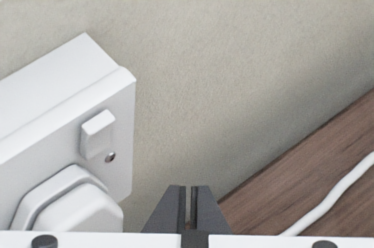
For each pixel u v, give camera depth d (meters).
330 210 0.540
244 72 0.514
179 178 0.554
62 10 0.358
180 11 0.420
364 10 0.574
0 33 0.342
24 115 0.352
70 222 0.362
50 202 0.368
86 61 0.369
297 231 0.524
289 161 0.557
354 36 0.592
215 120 0.532
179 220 0.269
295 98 0.595
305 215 0.531
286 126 0.620
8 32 0.344
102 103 0.360
